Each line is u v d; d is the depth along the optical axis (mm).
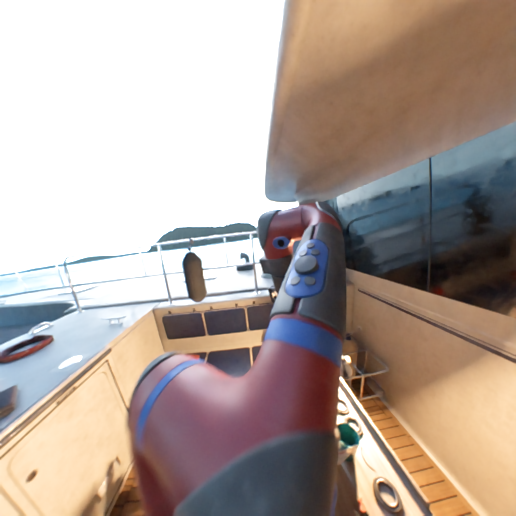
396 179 851
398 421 1037
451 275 689
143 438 130
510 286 511
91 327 1139
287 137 771
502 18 305
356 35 345
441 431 793
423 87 490
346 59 400
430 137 638
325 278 184
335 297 168
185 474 99
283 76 453
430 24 318
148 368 178
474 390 651
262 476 85
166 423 125
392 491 395
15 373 701
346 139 793
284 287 202
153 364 181
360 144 856
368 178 1033
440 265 727
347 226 1382
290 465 87
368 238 1167
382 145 817
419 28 326
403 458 849
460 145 562
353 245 1358
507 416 551
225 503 81
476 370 642
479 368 632
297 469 87
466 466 683
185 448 108
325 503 84
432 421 839
